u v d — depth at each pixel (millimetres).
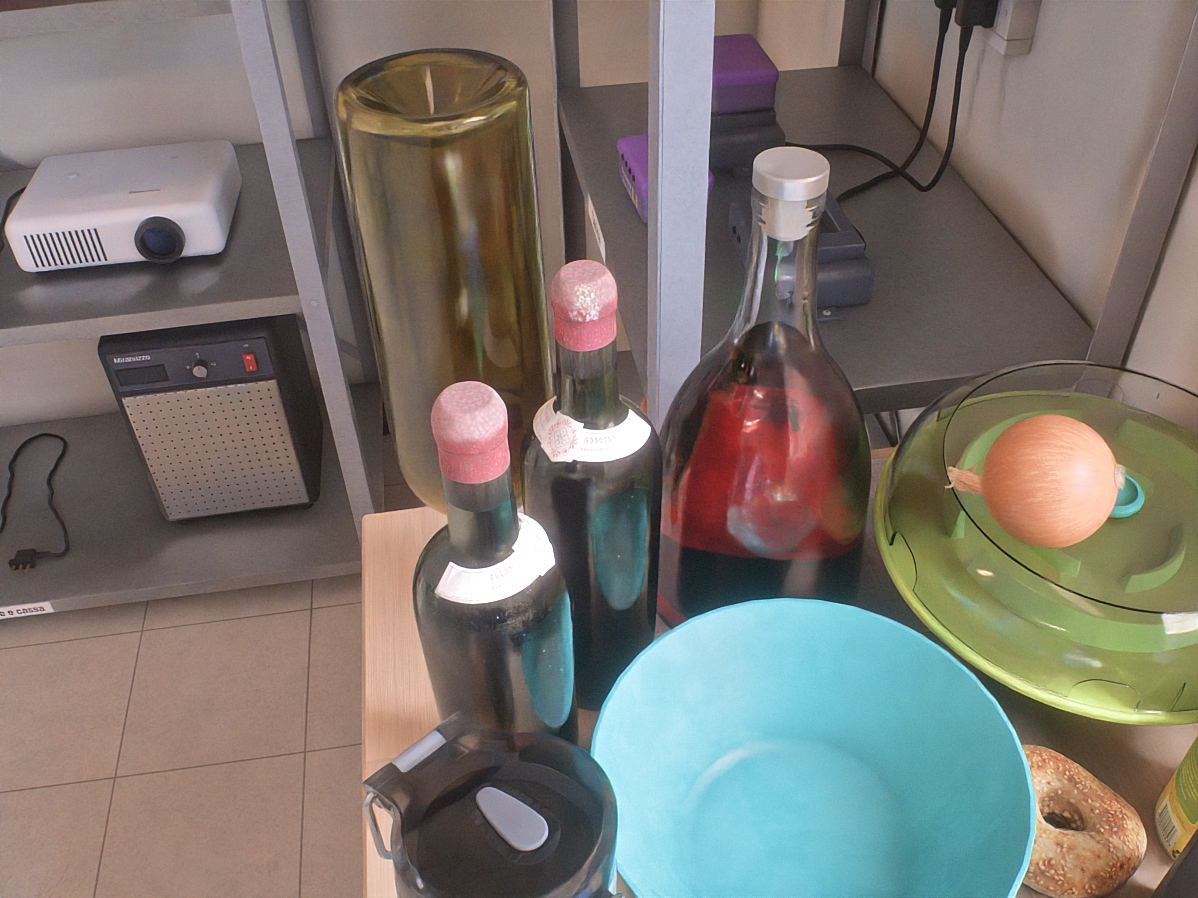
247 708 1773
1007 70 1059
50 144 1807
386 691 704
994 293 997
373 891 601
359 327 2139
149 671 1833
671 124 712
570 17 1307
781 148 566
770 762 652
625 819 566
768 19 1807
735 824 622
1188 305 833
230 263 1563
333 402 1622
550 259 2120
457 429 435
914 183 1139
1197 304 822
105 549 1885
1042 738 664
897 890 587
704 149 728
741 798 634
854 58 1400
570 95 1347
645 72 1900
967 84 1146
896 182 1161
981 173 1143
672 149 724
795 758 653
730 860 605
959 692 603
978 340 943
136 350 1669
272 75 1289
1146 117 853
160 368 1690
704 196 751
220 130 1843
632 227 1100
